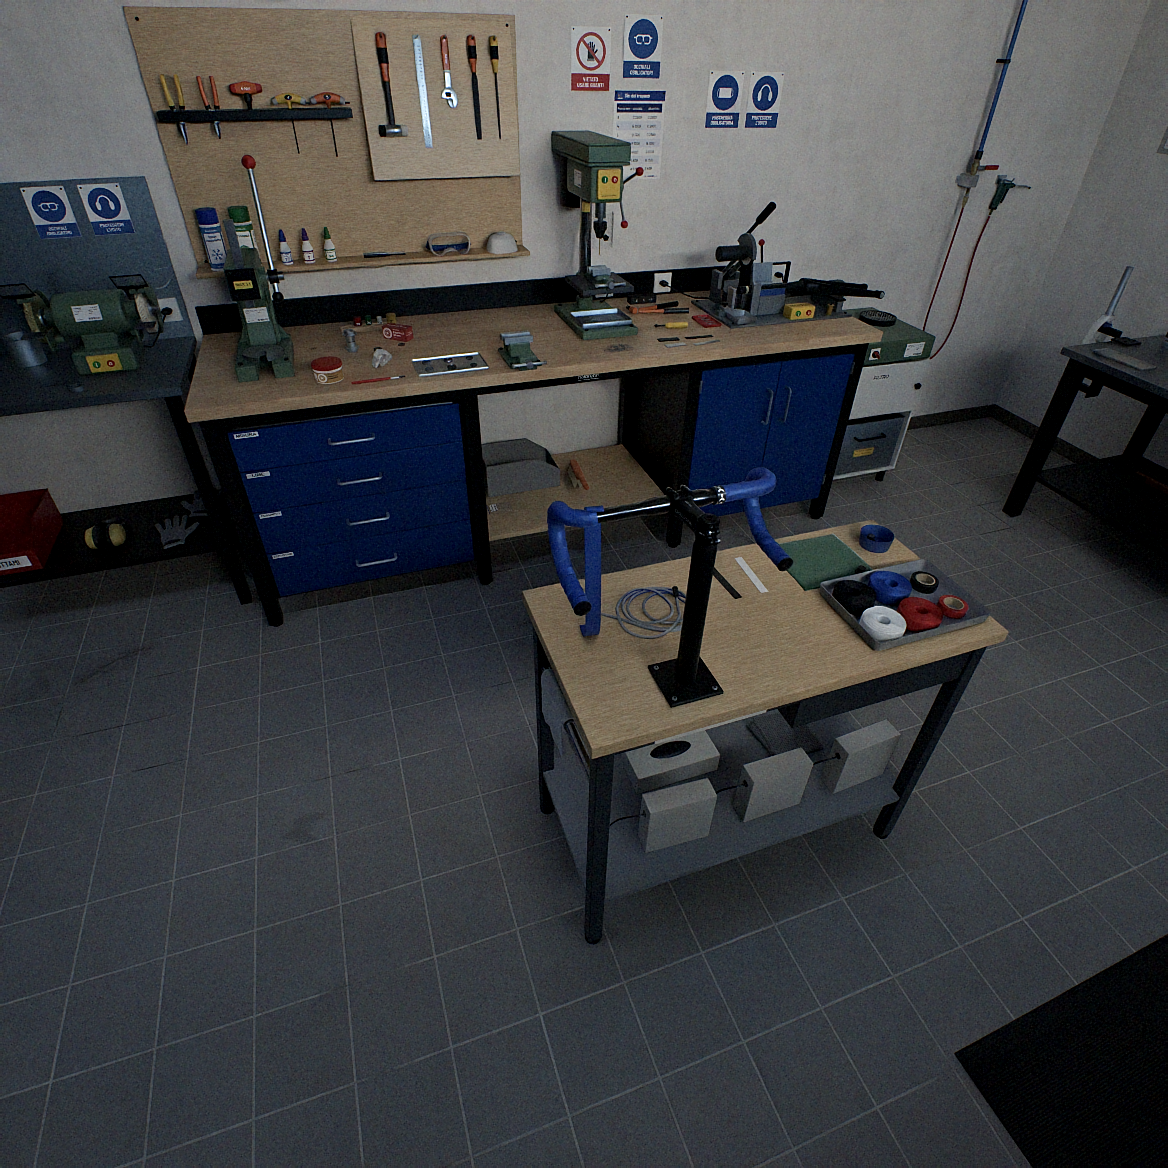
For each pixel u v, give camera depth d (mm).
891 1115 1436
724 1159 1374
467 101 2347
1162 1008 1599
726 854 1692
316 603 2715
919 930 1748
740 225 3001
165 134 2155
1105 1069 1499
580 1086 1470
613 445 3350
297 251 2472
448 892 1805
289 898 1781
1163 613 2773
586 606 1168
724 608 1505
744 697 1300
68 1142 1364
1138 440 3330
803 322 2772
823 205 3076
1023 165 3298
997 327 3854
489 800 2029
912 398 3262
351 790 2044
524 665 2471
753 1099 1456
